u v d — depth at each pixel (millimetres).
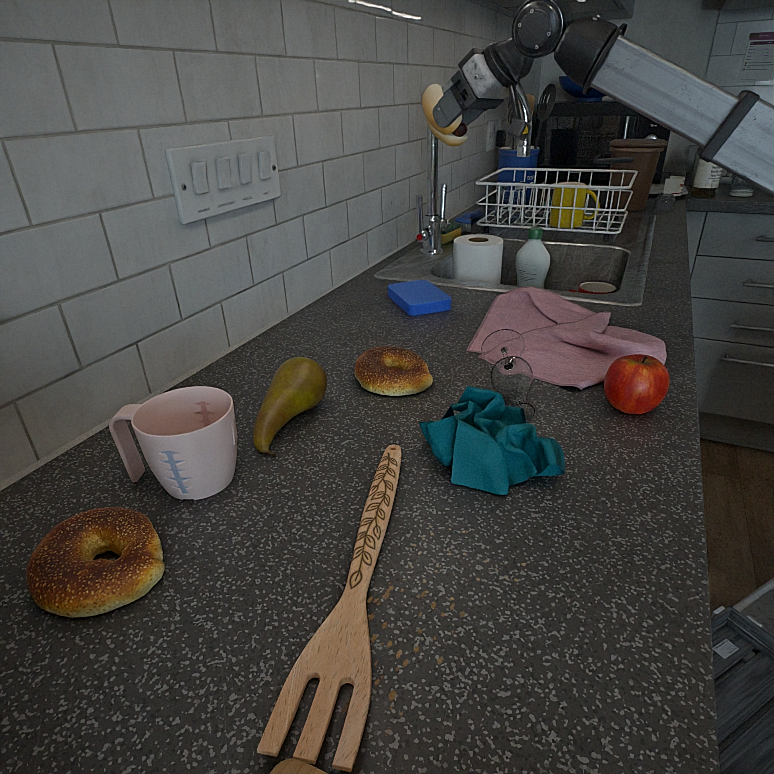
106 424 615
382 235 1174
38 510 491
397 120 1139
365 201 1077
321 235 954
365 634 357
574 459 530
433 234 1178
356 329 842
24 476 537
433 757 298
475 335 801
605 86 737
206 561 430
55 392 555
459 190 1579
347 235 1037
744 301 1781
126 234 597
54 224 522
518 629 366
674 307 878
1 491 517
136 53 568
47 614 390
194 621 381
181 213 652
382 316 887
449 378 688
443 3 1241
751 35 1899
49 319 535
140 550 412
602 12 1842
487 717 316
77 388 577
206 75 657
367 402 642
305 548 438
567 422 589
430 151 1111
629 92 728
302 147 857
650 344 716
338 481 513
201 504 490
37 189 502
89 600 378
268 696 331
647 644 353
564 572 408
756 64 1928
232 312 778
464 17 1371
